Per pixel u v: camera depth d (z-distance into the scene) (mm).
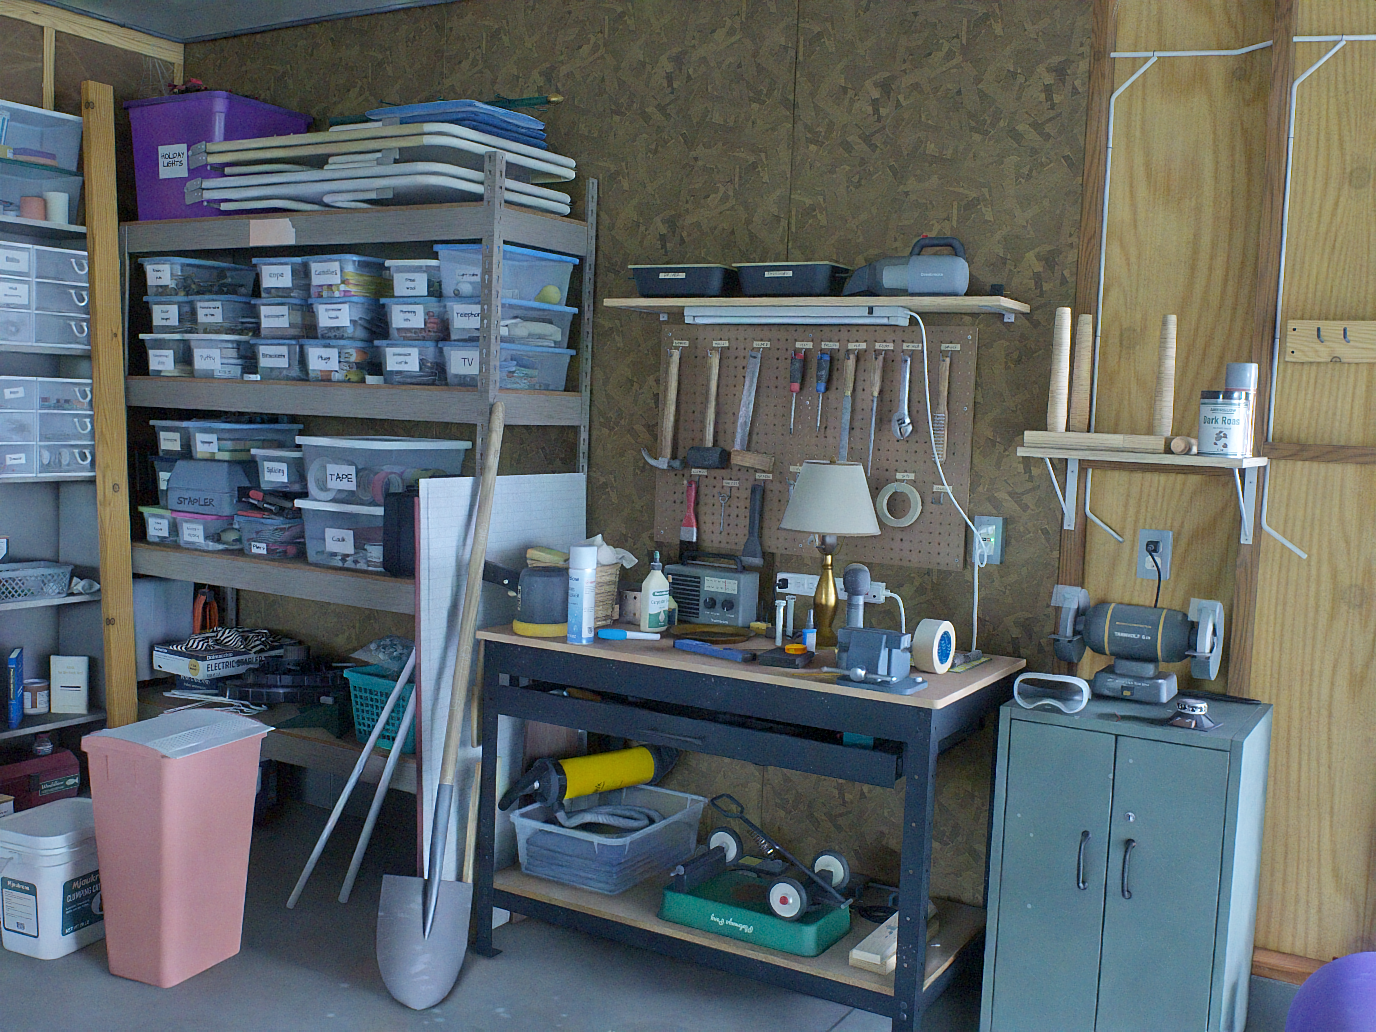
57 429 4450
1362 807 3061
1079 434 2931
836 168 3550
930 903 3392
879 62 3474
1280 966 3086
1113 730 2817
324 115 4472
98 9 4401
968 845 3457
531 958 3450
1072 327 3258
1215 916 2730
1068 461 3275
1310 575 3094
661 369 3827
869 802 3593
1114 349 3294
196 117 4133
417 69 4259
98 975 3233
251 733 3310
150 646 4482
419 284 3757
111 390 4216
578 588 3235
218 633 4504
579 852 3414
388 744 3852
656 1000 3235
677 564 3685
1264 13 3082
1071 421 3166
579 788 3593
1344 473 3047
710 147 3738
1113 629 3038
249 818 3370
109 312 4209
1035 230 3292
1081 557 3334
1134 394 3275
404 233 3682
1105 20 3181
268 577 4020
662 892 3237
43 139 4331
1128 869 2815
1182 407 3219
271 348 4008
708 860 3303
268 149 3701
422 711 3381
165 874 3133
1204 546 3210
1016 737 2924
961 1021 3185
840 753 2887
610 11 3882
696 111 3755
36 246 4033
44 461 4146
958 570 3410
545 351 3773
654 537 3867
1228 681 3115
